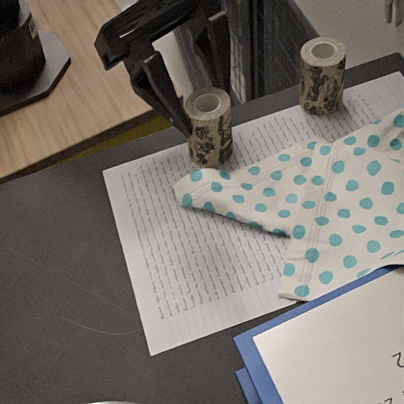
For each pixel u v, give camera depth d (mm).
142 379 516
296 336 466
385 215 572
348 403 429
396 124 638
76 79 1028
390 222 565
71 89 1013
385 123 639
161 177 655
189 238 600
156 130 983
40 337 556
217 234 598
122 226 621
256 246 583
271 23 2061
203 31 642
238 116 697
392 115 642
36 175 685
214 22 618
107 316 559
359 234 558
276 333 471
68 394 517
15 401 520
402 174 584
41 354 545
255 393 491
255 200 604
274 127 677
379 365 441
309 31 1325
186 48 2459
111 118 954
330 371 445
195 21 642
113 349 537
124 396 509
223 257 580
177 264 583
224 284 562
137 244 604
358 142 638
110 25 587
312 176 616
